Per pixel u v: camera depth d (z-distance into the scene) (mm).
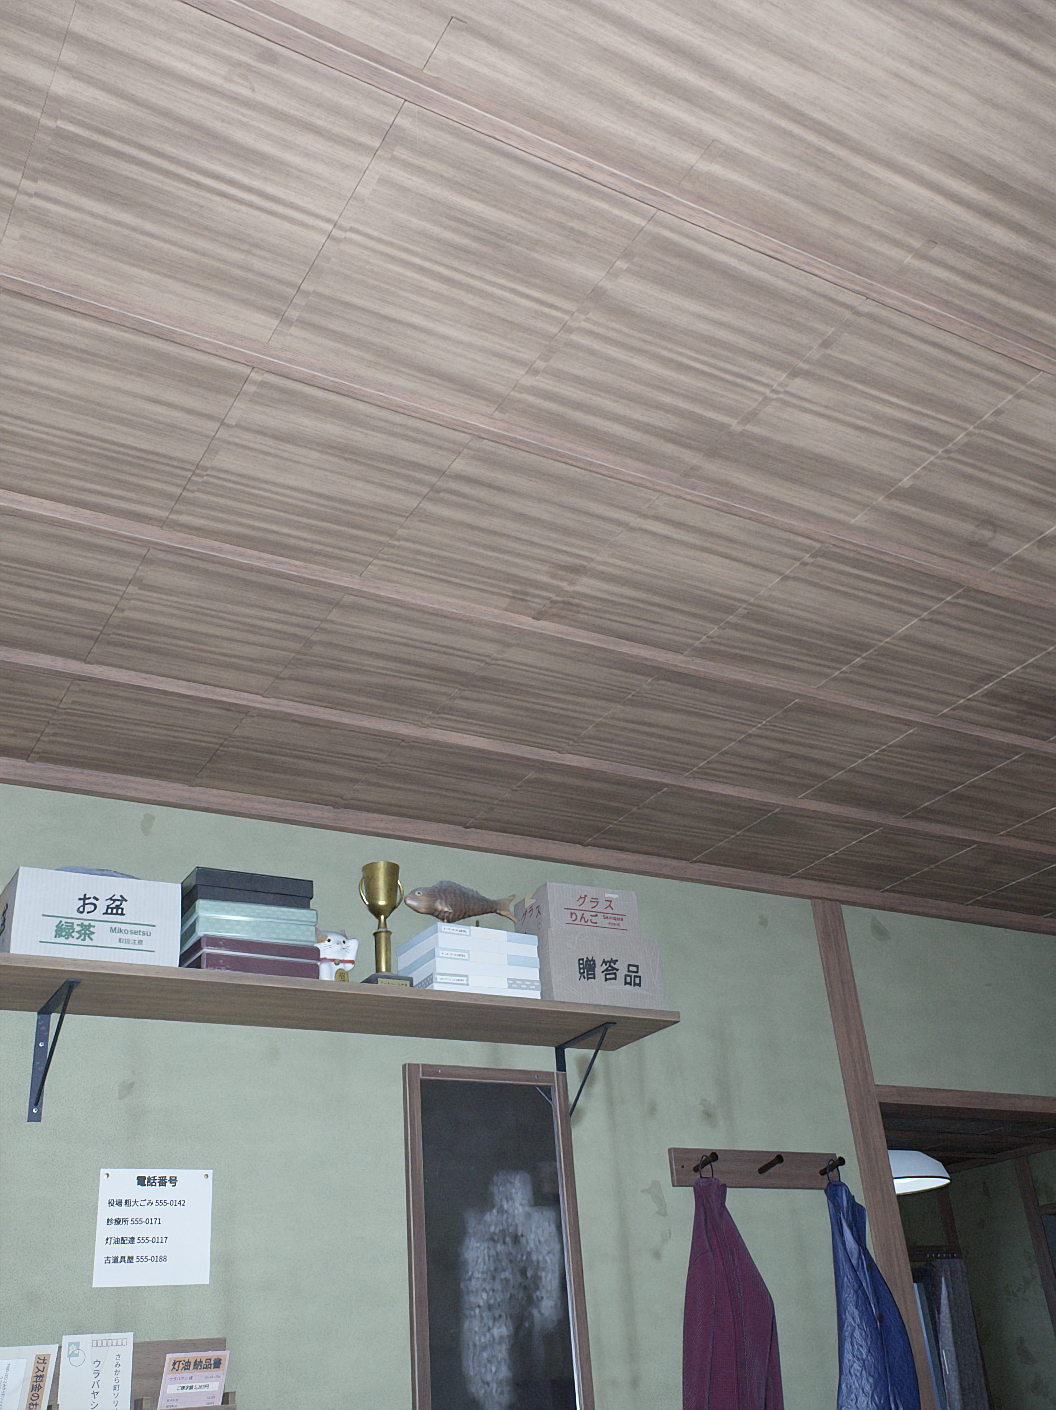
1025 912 4170
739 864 3632
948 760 3136
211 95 1470
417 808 3155
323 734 2793
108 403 1878
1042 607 2502
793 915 3732
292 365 1802
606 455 2043
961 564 2395
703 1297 2979
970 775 3221
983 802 3374
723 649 2605
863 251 1734
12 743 2728
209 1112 2706
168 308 1732
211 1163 2666
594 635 2510
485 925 3217
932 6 1442
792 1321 3177
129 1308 2486
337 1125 2826
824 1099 3509
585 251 1699
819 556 2345
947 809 3397
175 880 2877
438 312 1771
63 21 1386
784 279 1766
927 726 2909
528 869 3349
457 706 2728
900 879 3828
